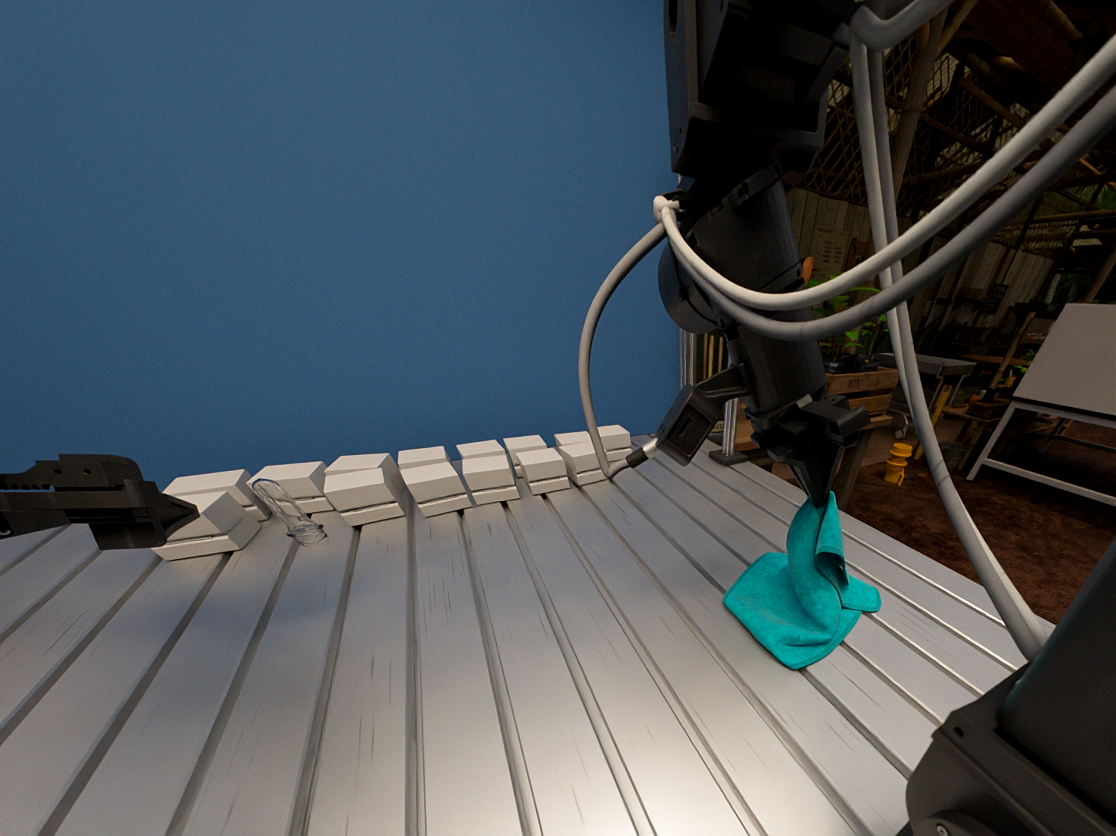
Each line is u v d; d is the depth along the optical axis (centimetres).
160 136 34.1
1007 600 14.2
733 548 45.3
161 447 44.8
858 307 12.7
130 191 34.8
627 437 64.9
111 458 21.4
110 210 34.8
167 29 31.7
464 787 22.1
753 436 28.8
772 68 15.0
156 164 34.8
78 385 39.3
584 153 49.9
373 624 32.1
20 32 28.9
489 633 33.6
